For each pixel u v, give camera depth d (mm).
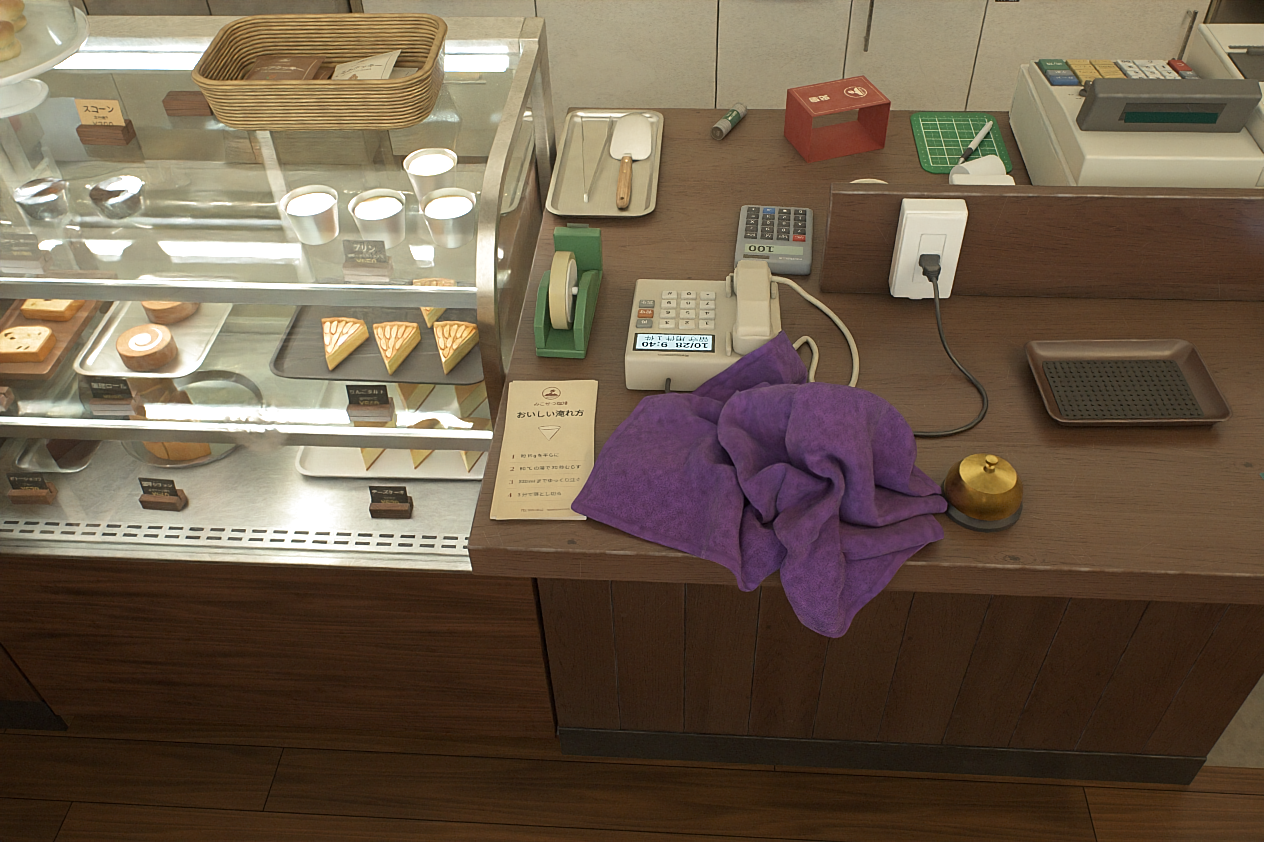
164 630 1698
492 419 1324
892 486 1095
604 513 1099
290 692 1804
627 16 2884
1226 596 1061
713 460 1102
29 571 1610
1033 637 1571
